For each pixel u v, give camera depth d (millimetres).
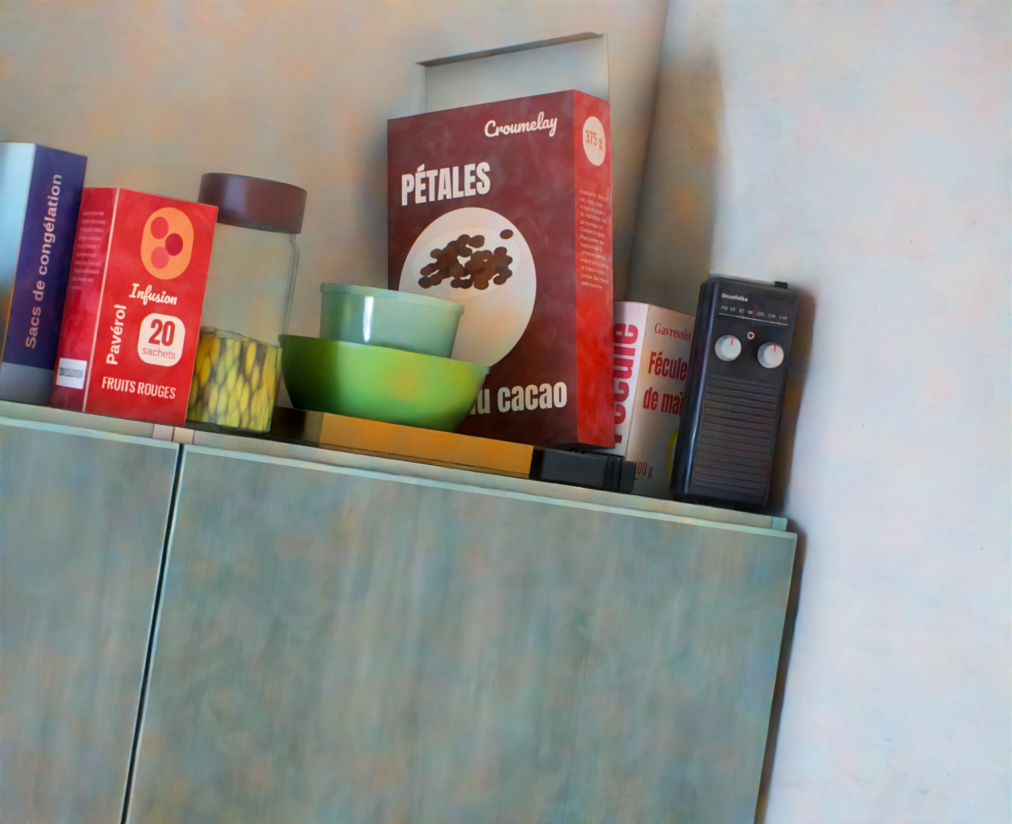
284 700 1972
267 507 1954
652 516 2130
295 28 2325
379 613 2008
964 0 2143
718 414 2215
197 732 1937
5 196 1938
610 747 2125
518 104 2253
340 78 2350
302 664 1978
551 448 2153
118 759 1907
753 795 2201
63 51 2217
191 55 2276
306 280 2347
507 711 2073
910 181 2170
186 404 1944
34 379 1944
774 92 2354
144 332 1921
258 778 1965
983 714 2005
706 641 2166
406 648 2022
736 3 2425
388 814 2024
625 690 2128
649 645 2137
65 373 1933
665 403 2276
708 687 2170
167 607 1918
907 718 2080
